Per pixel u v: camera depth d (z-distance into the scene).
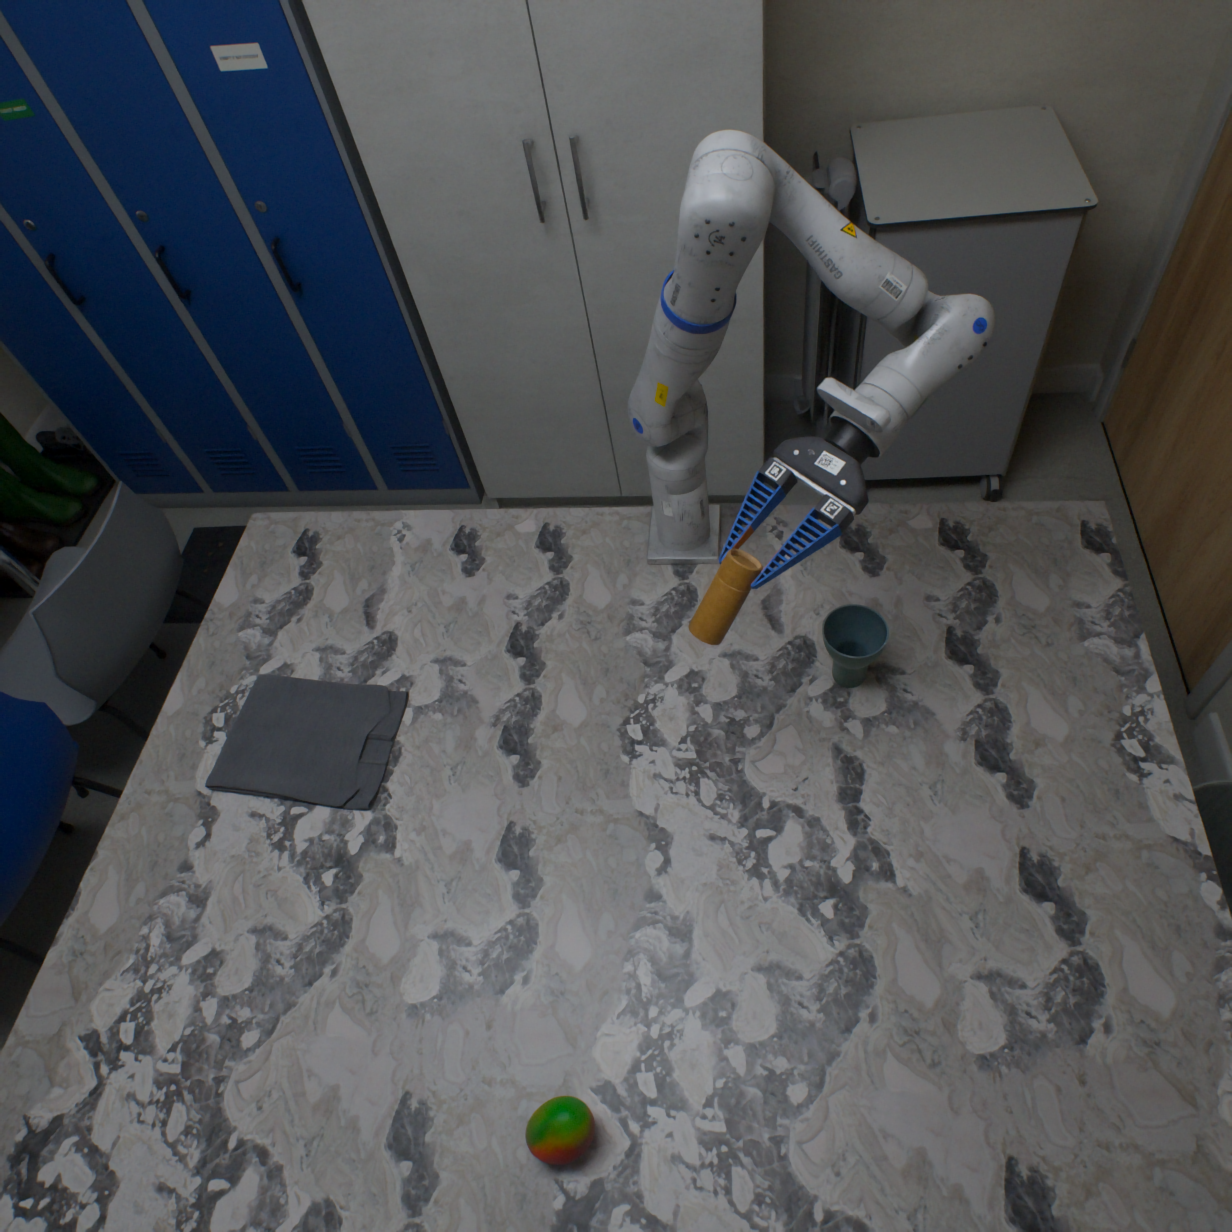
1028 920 1.080
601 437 2.342
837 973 1.075
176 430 2.581
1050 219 1.775
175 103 1.781
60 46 1.714
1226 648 1.819
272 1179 1.030
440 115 1.691
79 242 2.082
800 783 1.228
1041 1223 0.906
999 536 1.434
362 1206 1.001
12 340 2.362
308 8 1.562
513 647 1.439
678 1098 1.020
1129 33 1.874
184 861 1.292
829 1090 1.003
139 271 2.131
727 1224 0.943
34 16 1.673
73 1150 1.079
